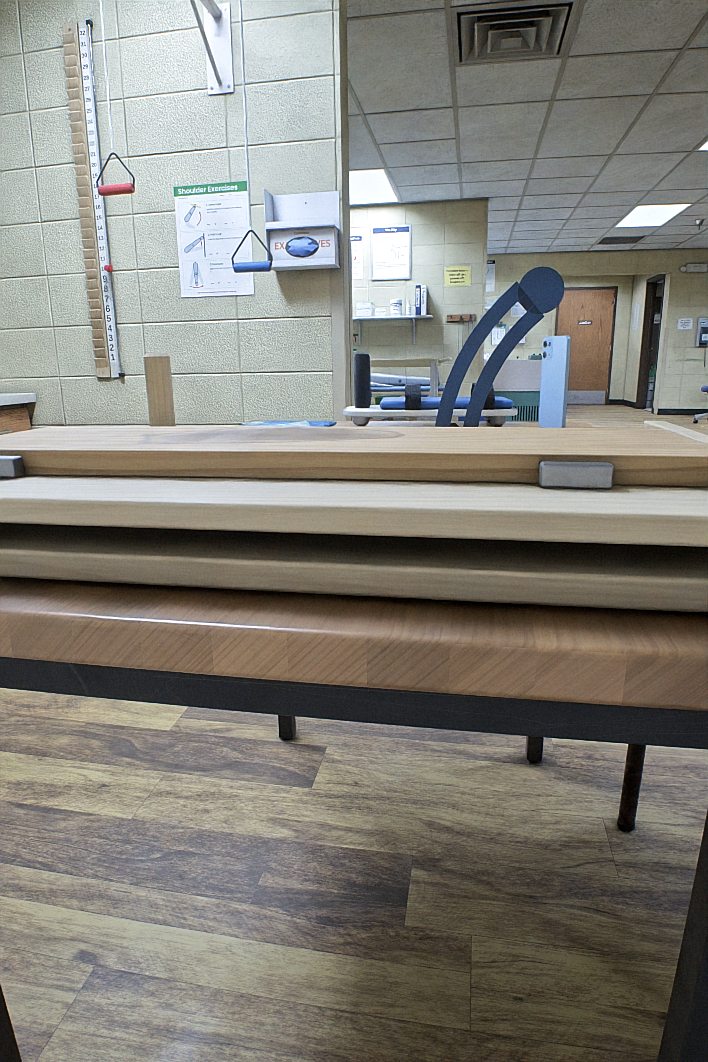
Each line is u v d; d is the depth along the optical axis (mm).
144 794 1290
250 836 1171
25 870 1089
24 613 321
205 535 380
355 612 314
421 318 6688
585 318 11715
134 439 465
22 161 2402
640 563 315
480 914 993
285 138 2213
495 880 1060
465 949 932
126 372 2557
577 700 277
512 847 1133
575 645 274
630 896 1018
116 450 410
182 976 894
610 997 850
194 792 1296
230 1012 842
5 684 397
